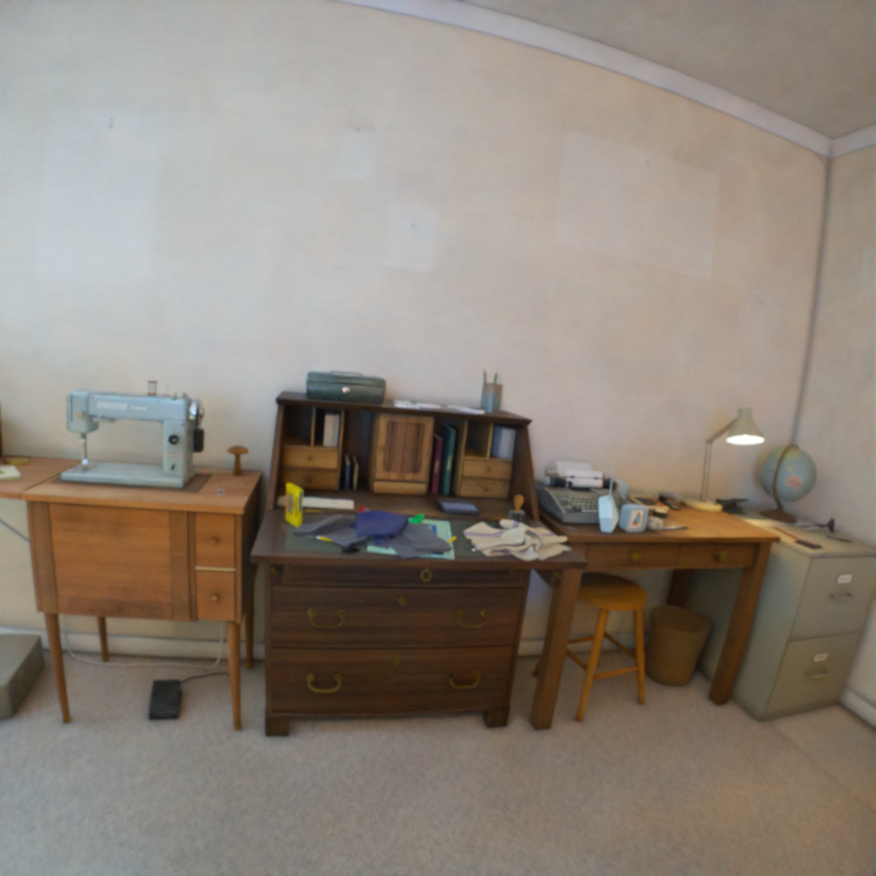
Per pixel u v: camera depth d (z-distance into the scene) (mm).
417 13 1611
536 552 1316
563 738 1709
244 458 1802
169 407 1456
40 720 1381
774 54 1582
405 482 1736
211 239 1627
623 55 1774
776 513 2193
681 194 1996
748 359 2231
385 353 1849
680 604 2287
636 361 2094
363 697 1593
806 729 1795
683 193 1997
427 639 1604
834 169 2121
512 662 1701
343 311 1785
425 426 1706
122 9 1386
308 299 1748
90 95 1424
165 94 1485
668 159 1952
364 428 1859
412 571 1546
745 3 1368
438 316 1868
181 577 1386
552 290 1949
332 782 1397
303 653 1516
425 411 1642
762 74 1718
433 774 1484
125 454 1695
